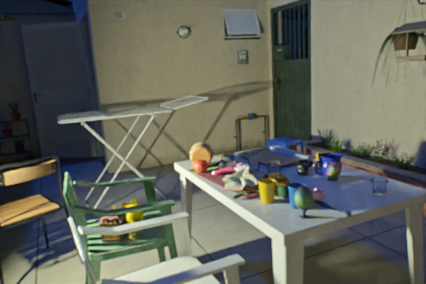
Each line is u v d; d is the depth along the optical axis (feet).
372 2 12.044
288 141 12.995
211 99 17.073
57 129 18.694
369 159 12.432
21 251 9.085
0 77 18.464
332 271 7.413
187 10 15.897
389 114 12.054
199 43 16.376
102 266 8.142
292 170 6.631
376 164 11.243
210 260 8.116
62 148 18.856
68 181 6.196
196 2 16.009
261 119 18.416
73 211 5.583
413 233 5.288
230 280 4.053
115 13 14.625
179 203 11.664
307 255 8.079
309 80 15.486
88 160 18.259
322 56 14.546
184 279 3.724
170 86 16.134
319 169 6.591
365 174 6.152
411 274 5.690
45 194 13.383
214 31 16.584
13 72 18.669
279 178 5.635
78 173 15.961
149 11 15.222
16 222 7.235
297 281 4.474
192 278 3.769
